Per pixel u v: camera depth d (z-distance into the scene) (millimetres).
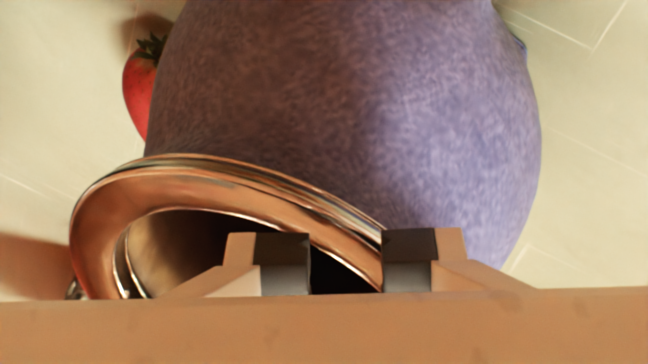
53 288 561
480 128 293
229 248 245
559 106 374
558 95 371
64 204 508
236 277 233
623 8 340
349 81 284
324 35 288
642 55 349
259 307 200
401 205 282
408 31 290
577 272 425
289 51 288
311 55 286
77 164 485
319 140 281
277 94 285
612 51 352
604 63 356
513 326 193
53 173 495
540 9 350
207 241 342
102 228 296
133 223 311
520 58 312
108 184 282
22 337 194
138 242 317
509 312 197
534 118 311
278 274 239
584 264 421
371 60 286
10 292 578
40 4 425
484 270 232
